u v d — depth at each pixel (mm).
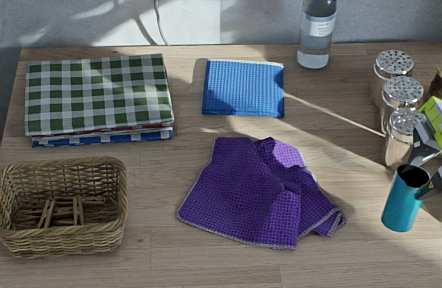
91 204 1223
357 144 1359
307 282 1150
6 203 1239
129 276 1147
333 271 1165
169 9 1516
